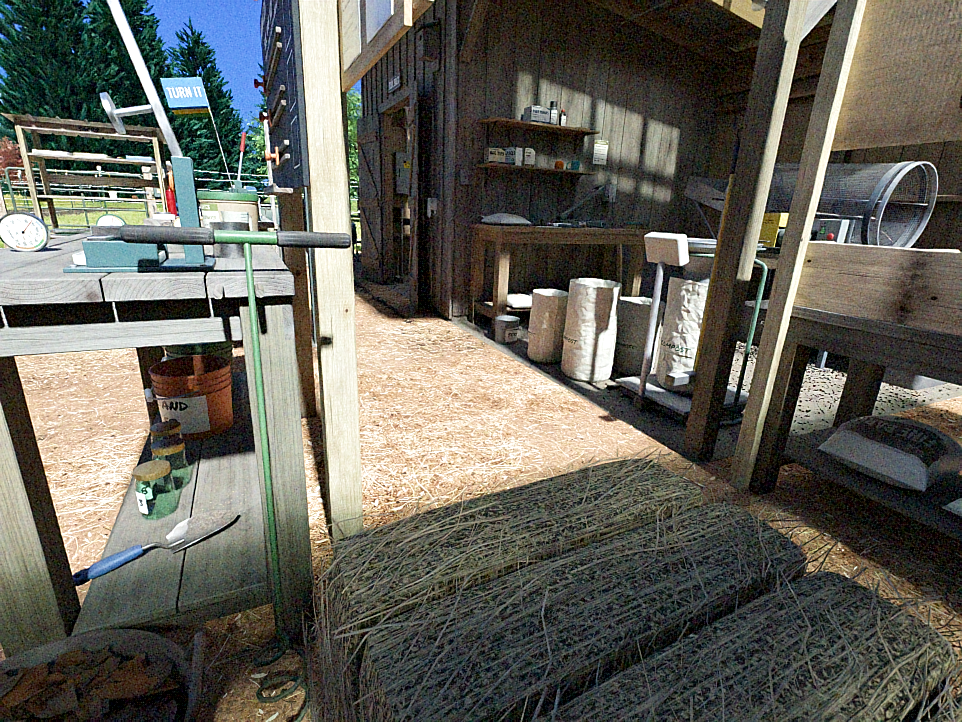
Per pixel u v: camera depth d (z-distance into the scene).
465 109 3.860
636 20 4.175
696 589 0.391
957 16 1.187
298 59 1.013
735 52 4.716
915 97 1.275
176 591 0.992
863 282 1.422
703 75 4.769
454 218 4.089
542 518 0.472
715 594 0.392
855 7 1.343
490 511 0.479
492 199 4.184
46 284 0.702
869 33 1.352
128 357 3.040
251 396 0.897
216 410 1.635
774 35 1.579
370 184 6.025
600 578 0.394
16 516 0.791
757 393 1.718
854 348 1.461
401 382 2.805
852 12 1.351
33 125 4.814
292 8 0.984
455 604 0.355
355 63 0.919
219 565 1.068
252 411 0.906
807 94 4.120
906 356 1.346
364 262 6.515
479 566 0.412
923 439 1.525
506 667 0.318
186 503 1.281
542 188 4.363
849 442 1.646
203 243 0.767
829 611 0.371
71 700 0.681
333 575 0.421
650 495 0.520
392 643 0.336
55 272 0.762
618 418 2.424
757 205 1.727
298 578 1.052
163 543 1.129
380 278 6.249
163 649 0.780
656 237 2.274
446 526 0.455
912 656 0.329
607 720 0.286
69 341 0.775
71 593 0.920
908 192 3.633
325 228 1.129
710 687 0.308
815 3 1.603
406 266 7.288
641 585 0.389
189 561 1.076
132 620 0.927
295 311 2.124
